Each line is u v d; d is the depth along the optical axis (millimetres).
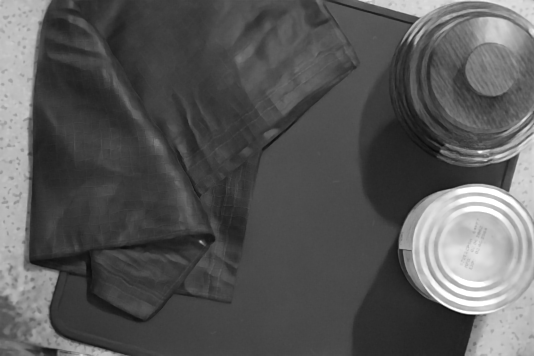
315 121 1006
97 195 985
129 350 1001
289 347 1001
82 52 978
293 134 1006
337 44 1005
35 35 1010
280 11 1001
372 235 1003
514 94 890
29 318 1004
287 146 1005
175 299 1002
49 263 1002
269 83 993
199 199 990
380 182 1004
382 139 1005
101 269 987
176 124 999
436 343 1001
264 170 1005
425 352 1001
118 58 1001
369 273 1002
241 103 991
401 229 1001
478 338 1004
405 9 1011
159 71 997
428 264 903
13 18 1011
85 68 978
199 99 995
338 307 1002
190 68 994
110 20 1006
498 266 903
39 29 1010
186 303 1002
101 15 1005
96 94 981
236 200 1001
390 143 1005
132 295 994
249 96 991
